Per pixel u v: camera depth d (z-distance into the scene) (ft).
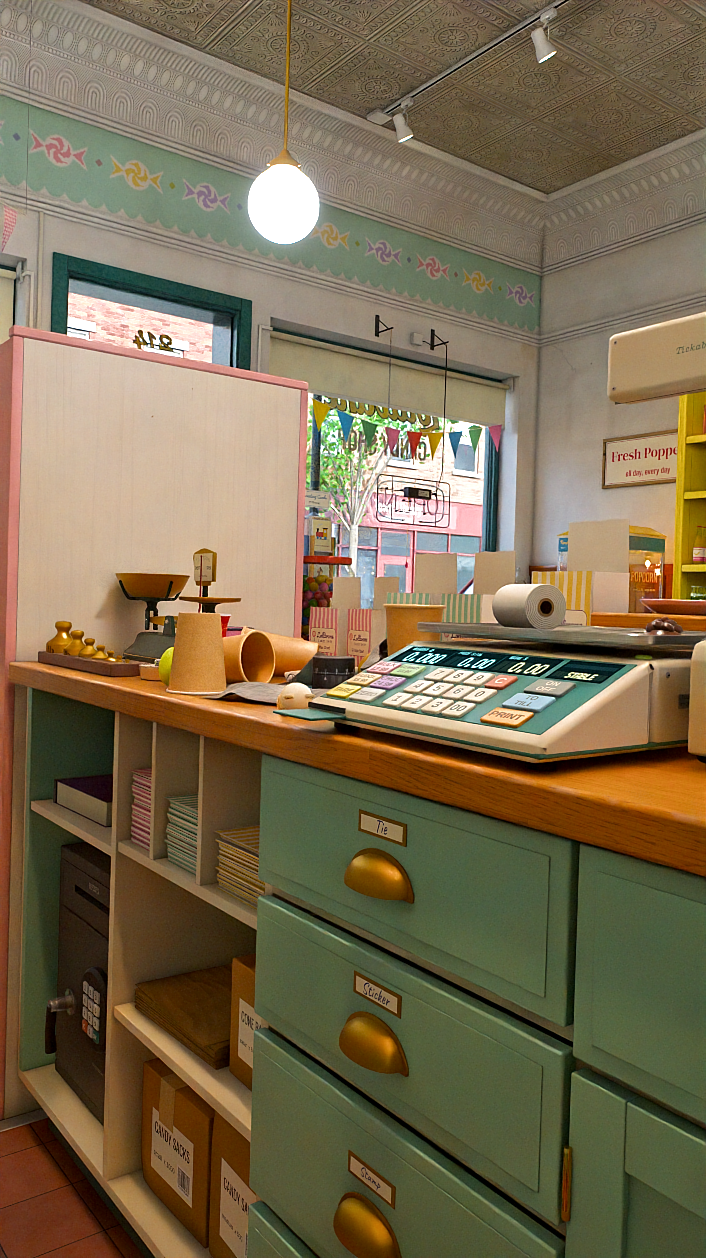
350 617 5.614
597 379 21.976
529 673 3.044
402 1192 2.983
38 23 15.317
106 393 6.525
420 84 17.141
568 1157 2.446
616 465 21.478
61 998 5.844
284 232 10.917
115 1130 5.024
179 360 6.838
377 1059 2.985
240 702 4.155
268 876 3.652
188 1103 4.645
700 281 19.867
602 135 18.789
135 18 15.436
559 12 14.941
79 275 16.458
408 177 20.214
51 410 6.301
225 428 7.085
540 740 2.585
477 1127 2.723
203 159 17.762
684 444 18.617
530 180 20.874
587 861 2.429
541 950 2.541
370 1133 3.124
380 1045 3.005
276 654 5.373
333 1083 3.331
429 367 21.589
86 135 16.464
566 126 18.480
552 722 2.653
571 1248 2.451
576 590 4.719
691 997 2.179
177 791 4.719
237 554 7.179
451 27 15.416
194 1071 4.337
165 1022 4.725
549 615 3.440
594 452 22.012
